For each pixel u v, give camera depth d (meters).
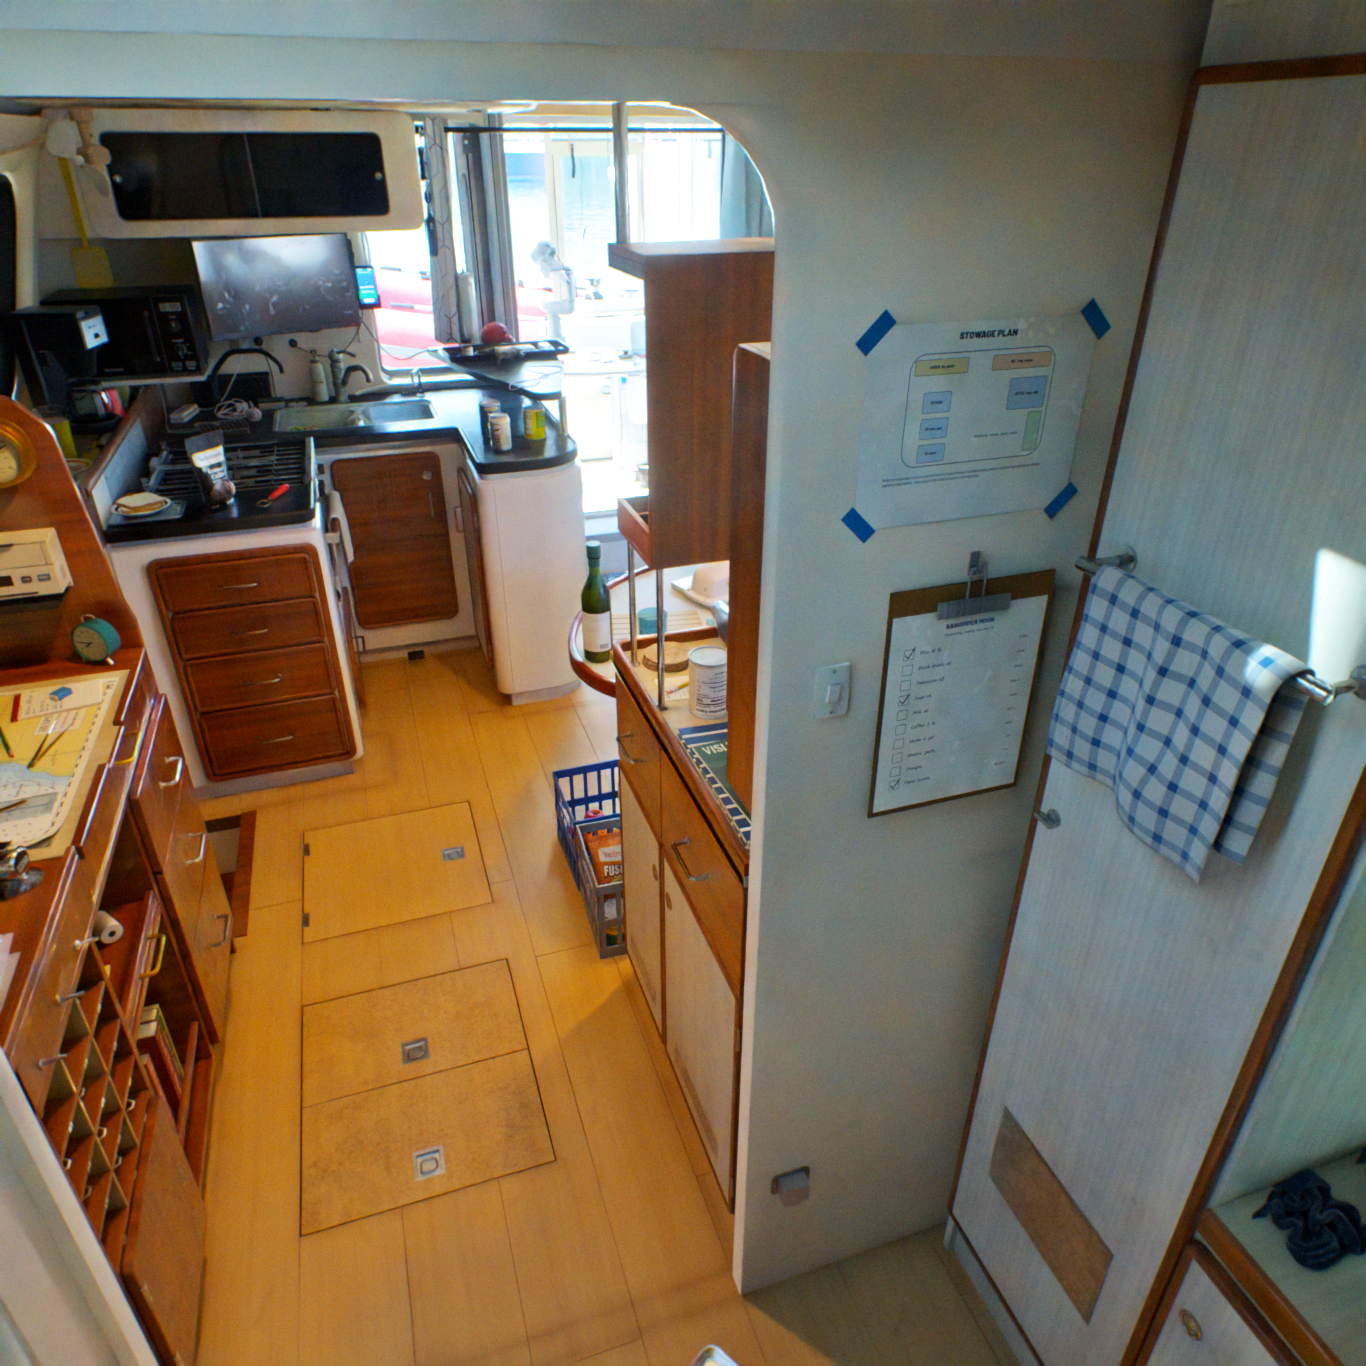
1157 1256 1.229
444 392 4.056
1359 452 0.817
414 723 3.499
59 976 1.332
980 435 1.074
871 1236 1.813
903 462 1.058
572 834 2.850
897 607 1.133
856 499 1.061
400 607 3.790
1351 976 0.981
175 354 3.281
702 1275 1.792
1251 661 0.866
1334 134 0.796
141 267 3.592
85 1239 1.225
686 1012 1.863
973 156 0.929
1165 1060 1.158
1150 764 1.003
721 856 1.480
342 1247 1.838
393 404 3.922
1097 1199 1.330
